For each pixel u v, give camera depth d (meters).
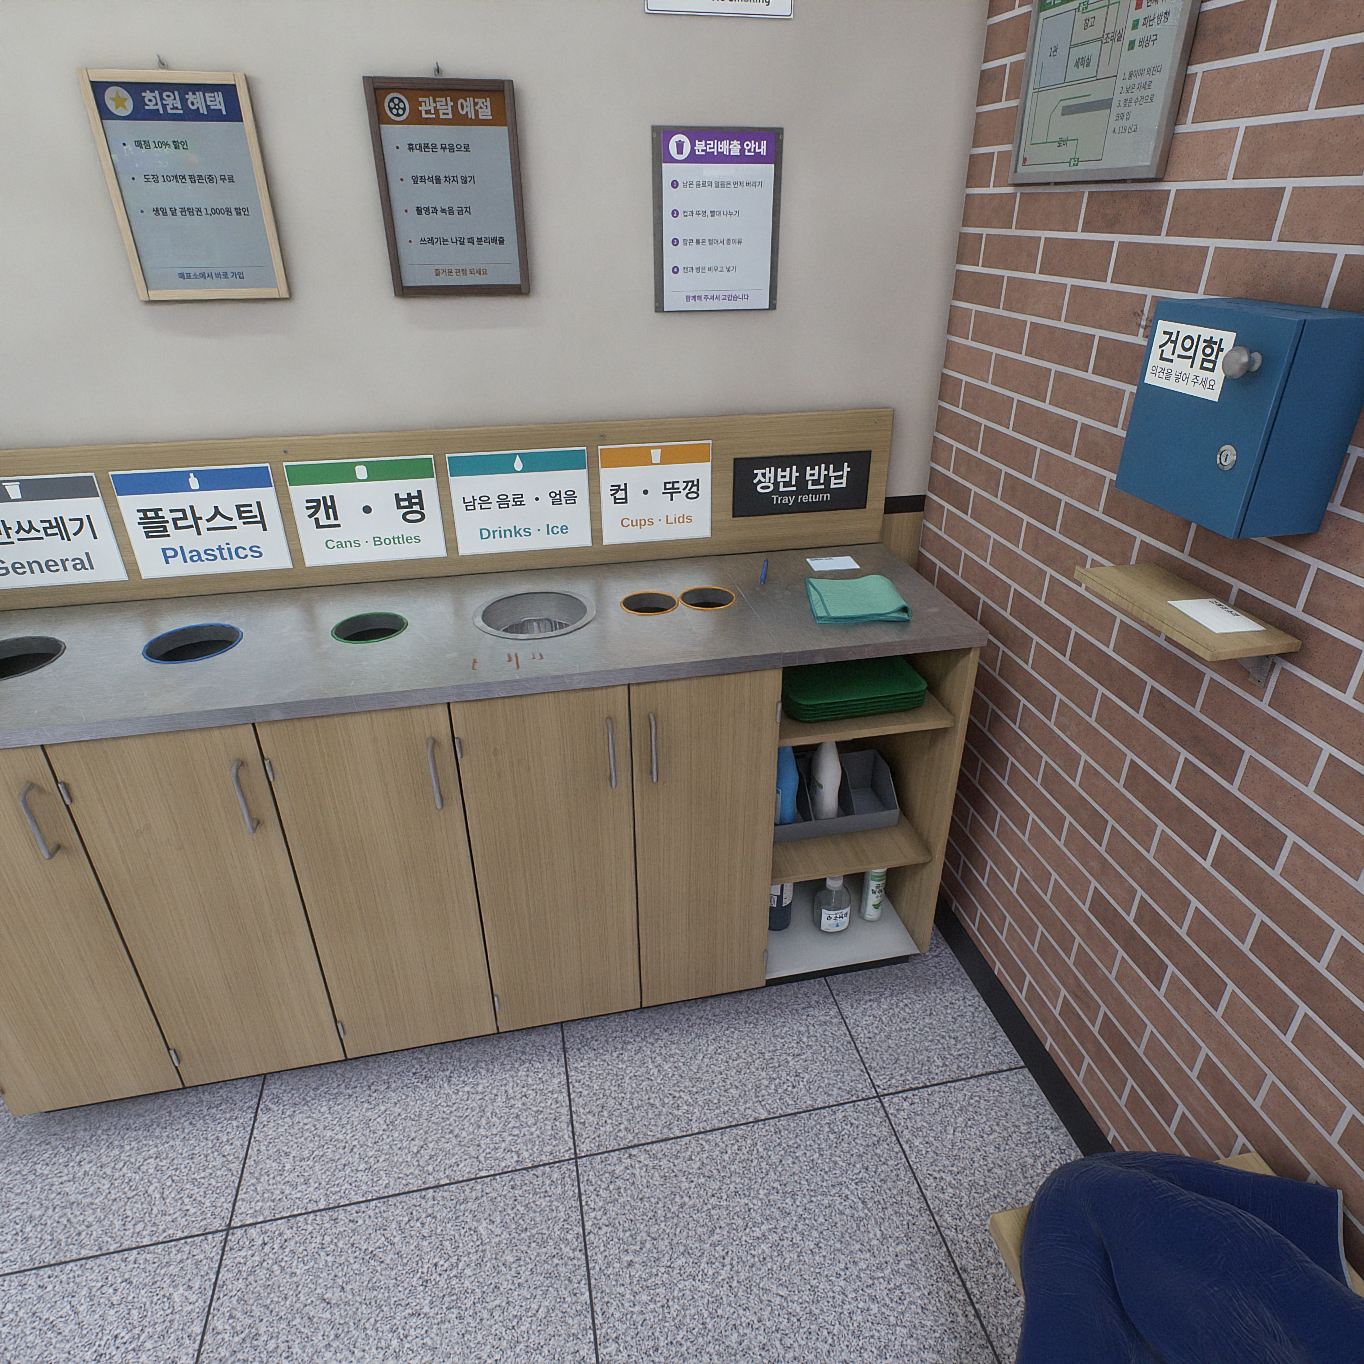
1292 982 1.152
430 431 1.698
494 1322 1.415
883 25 1.565
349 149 1.482
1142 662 1.368
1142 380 1.139
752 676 1.549
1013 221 1.579
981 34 1.604
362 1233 1.538
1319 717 1.072
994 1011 1.943
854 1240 1.527
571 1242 1.524
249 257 1.515
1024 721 1.710
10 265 1.457
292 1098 1.770
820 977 2.044
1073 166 1.393
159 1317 1.422
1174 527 1.273
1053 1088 1.740
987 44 1.601
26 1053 1.591
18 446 1.581
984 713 1.856
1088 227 1.387
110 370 1.557
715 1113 1.740
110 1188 1.608
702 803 1.656
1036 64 1.454
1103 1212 1.052
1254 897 1.199
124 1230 1.542
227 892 1.524
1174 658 1.300
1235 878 1.228
